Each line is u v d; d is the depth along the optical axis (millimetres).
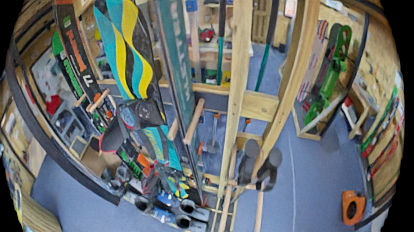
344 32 652
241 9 235
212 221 1111
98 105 553
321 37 1268
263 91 2368
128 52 411
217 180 972
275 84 2500
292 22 2916
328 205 895
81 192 1227
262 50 3684
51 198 921
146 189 889
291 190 1203
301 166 1357
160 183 1398
